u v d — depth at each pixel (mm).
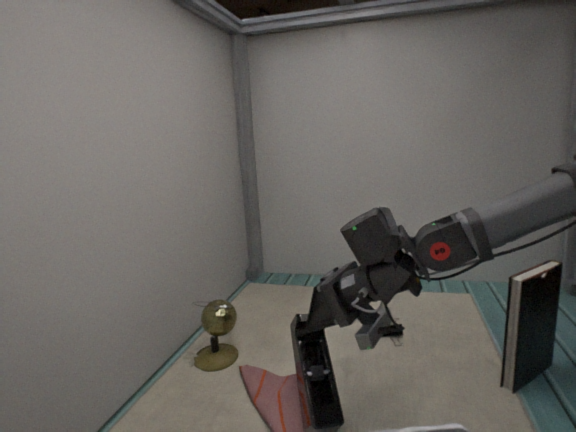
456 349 796
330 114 1165
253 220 1255
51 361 537
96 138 626
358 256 527
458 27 1030
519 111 1030
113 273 662
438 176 1117
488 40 1017
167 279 823
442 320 921
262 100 1212
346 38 1111
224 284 1103
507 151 1057
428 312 965
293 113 1194
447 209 1128
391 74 1098
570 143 1000
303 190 1233
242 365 781
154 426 623
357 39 1103
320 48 1135
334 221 1225
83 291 596
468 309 968
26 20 503
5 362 471
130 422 634
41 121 526
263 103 1213
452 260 497
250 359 800
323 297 570
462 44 1035
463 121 1072
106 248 647
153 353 770
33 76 514
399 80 1095
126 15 698
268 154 1241
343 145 1172
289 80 1177
